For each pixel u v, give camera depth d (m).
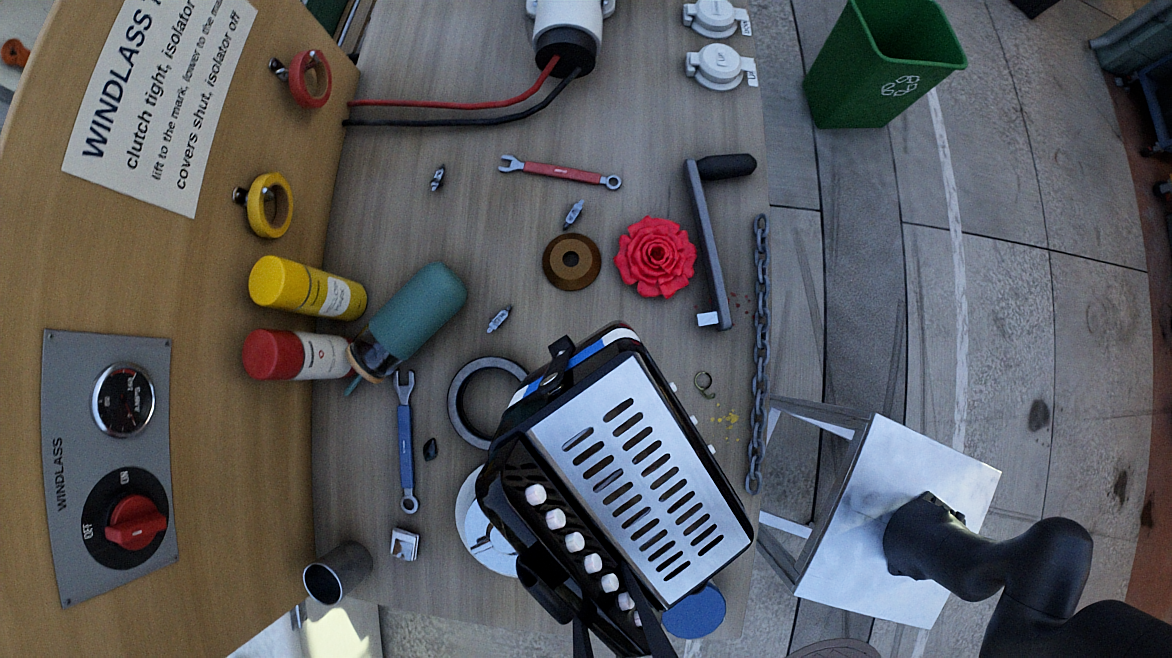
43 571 0.189
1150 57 1.136
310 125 0.574
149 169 0.311
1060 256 1.345
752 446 0.590
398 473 0.625
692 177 0.598
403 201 0.657
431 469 0.623
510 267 0.638
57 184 0.214
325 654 1.001
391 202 0.658
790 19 1.495
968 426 1.332
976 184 1.397
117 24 0.229
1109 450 1.251
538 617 0.596
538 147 0.650
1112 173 1.342
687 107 0.641
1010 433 1.313
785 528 1.224
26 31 0.959
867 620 1.300
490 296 0.636
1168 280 1.271
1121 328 1.289
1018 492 1.288
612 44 0.658
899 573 0.684
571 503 0.252
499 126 0.657
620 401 0.257
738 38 0.647
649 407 0.261
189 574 0.358
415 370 0.635
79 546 0.228
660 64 0.650
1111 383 1.276
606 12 0.646
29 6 0.930
